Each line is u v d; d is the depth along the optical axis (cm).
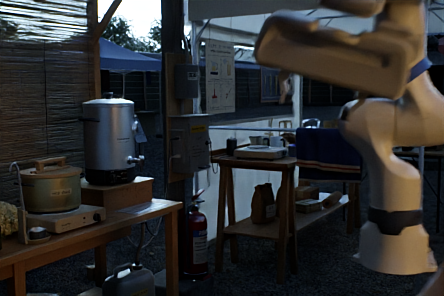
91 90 283.8
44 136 254.0
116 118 241.8
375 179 122.0
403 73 68.0
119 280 239.8
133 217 227.4
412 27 113.5
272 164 346.6
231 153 380.6
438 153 467.3
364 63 68.8
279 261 351.7
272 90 465.6
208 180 390.2
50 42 254.2
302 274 372.1
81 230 207.1
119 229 225.8
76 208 216.6
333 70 70.0
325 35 67.9
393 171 119.0
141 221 236.2
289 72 71.7
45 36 251.4
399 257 119.7
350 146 309.0
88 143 244.9
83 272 381.1
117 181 243.1
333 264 391.8
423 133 116.4
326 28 70.5
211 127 358.8
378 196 121.7
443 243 441.5
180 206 255.7
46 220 200.4
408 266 119.5
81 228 210.1
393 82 68.7
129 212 236.7
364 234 126.5
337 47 69.2
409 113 116.6
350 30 490.8
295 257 367.4
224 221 377.3
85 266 392.9
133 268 251.7
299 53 70.4
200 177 380.1
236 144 381.8
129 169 248.2
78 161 273.2
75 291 344.1
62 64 260.8
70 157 268.6
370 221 124.3
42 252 186.6
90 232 205.9
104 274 285.6
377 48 67.8
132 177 250.5
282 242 351.0
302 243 445.5
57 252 197.6
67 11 262.3
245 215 442.4
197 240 312.6
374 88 69.5
